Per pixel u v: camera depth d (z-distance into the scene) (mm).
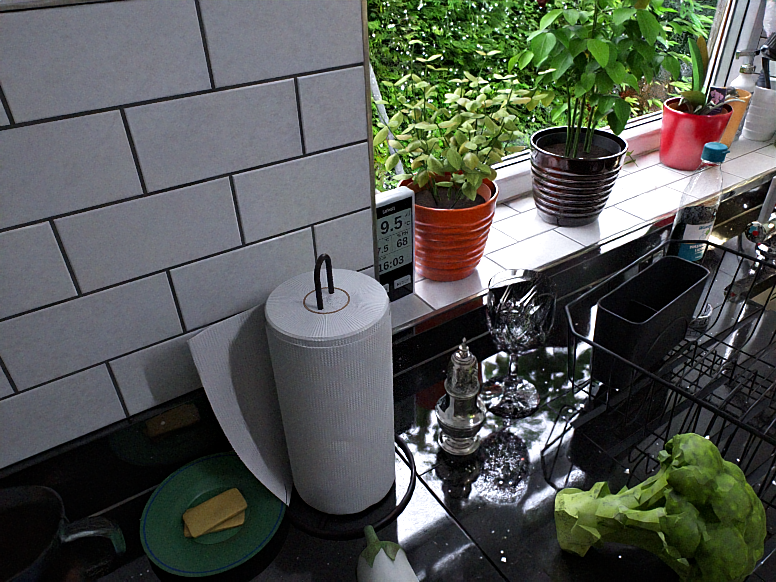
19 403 538
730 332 822
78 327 536
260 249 604
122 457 616
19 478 562
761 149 1295
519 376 794
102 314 543
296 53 531
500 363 817
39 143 452
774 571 560
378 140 741
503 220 1048
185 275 571
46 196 472
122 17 444
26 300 500
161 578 570
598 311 698
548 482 651
